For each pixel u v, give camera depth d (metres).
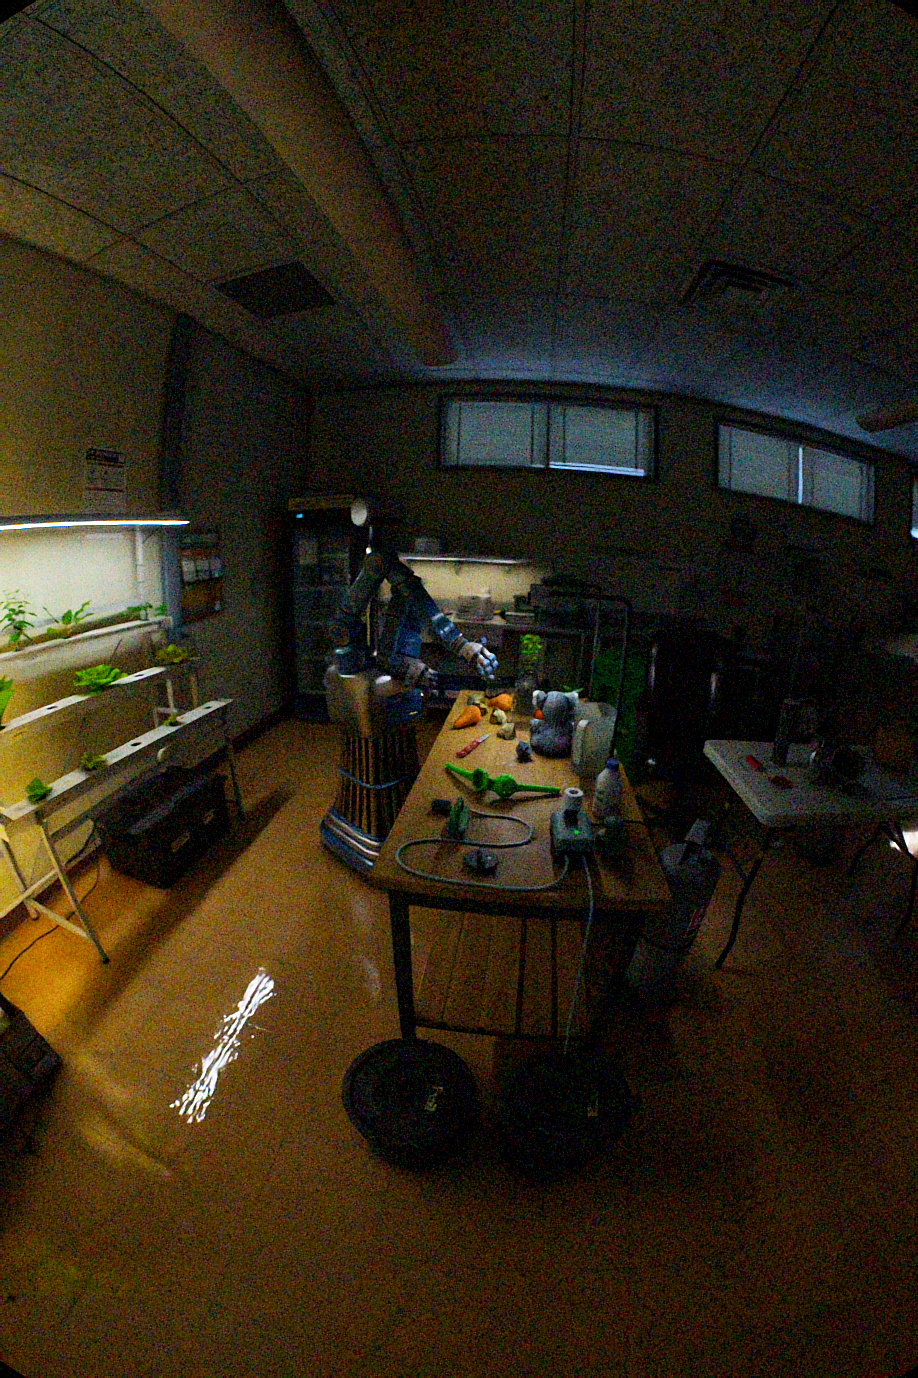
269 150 0.720
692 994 1.306
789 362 2.019
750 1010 1.182
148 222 0.910
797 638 3.239
